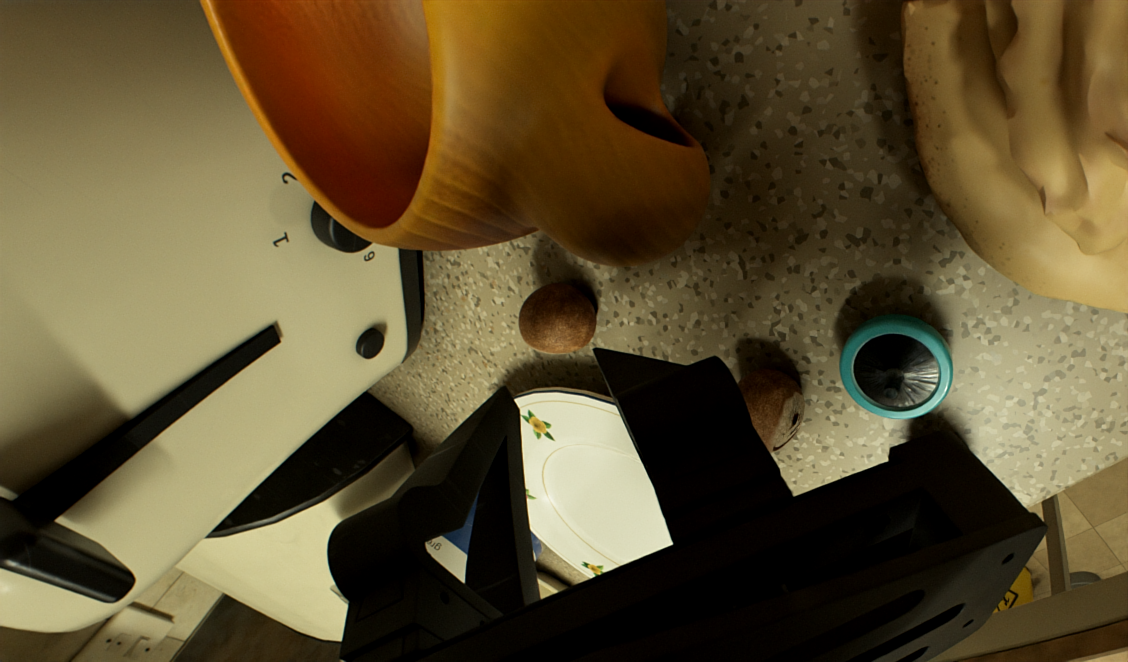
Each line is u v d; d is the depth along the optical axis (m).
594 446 0.182
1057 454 0.136
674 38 0.065
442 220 0.052
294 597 0.229
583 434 0.169
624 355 0.103
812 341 0.129
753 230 0.104
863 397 0.127
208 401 0.062
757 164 0.089
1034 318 0.104
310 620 0.278
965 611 0.074
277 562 0.183
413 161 0.065
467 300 0.139
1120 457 0.128
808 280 0.113
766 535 0.061
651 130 0.062
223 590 0.190
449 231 0.056
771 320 0.126
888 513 0.066
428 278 0.132
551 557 0.316
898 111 0.073
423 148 0.066
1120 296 0.069
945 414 0.137
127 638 0.174
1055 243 0.065
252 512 0.142
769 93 0.074
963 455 0.068
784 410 0.130
